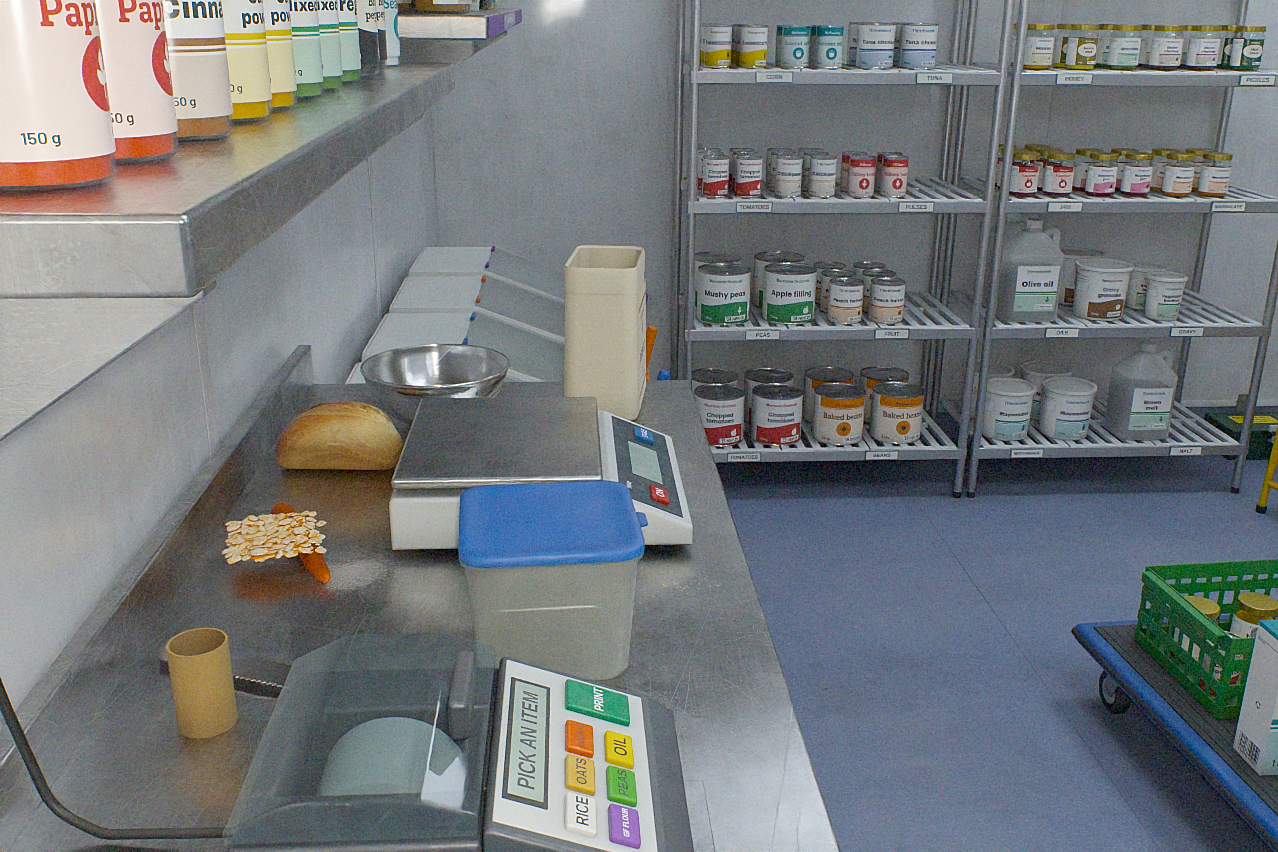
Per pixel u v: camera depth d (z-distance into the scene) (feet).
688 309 11.118
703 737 3.021
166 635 3.477
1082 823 7.230
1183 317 11.739
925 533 11.160
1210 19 12.084
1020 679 8.764
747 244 12.566
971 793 7.495
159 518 3.871
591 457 4.089
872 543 10.943
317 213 6.369
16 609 2.868
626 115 12.040
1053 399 11.912
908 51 10.597
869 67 10.584
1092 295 11.524
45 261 1.549
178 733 3.016
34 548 2.968
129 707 3.124
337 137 2.559
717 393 11.752
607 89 11.943
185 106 2.265
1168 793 7.513
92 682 3.058
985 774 7.681
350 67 3.843
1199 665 7.422
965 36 11.989
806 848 2.629
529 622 3.570
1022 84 10.614
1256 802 6.534
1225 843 7.070
